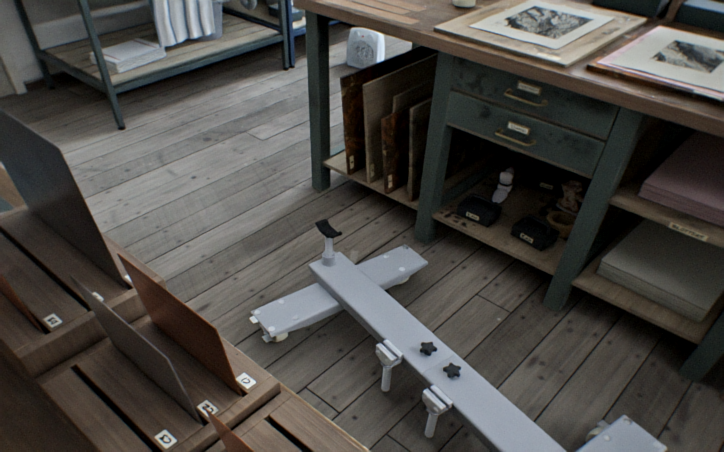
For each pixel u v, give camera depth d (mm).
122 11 3428
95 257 855
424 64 2220
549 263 1939
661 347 1868
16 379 857
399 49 3872
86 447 773
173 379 647
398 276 1907
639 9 1833
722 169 1667
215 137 2891
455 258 2197
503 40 1606
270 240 2262
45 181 785
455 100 1779
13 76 3155
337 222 2362
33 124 2958
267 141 2869
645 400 1706
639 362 1818
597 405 1689
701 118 1304
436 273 2129
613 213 2171
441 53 1719
